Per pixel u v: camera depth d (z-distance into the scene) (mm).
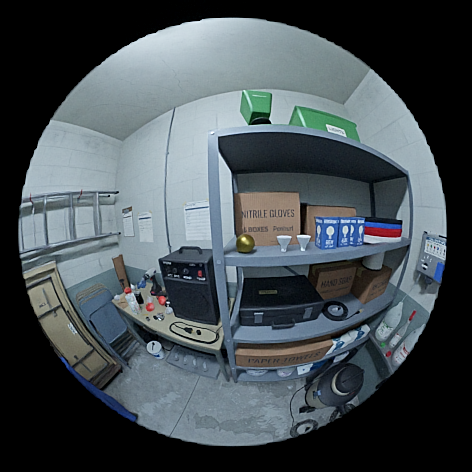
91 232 728
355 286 509
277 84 488
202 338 500
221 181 787
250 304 528
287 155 505
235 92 631
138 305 624
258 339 421
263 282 722
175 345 951
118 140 845
